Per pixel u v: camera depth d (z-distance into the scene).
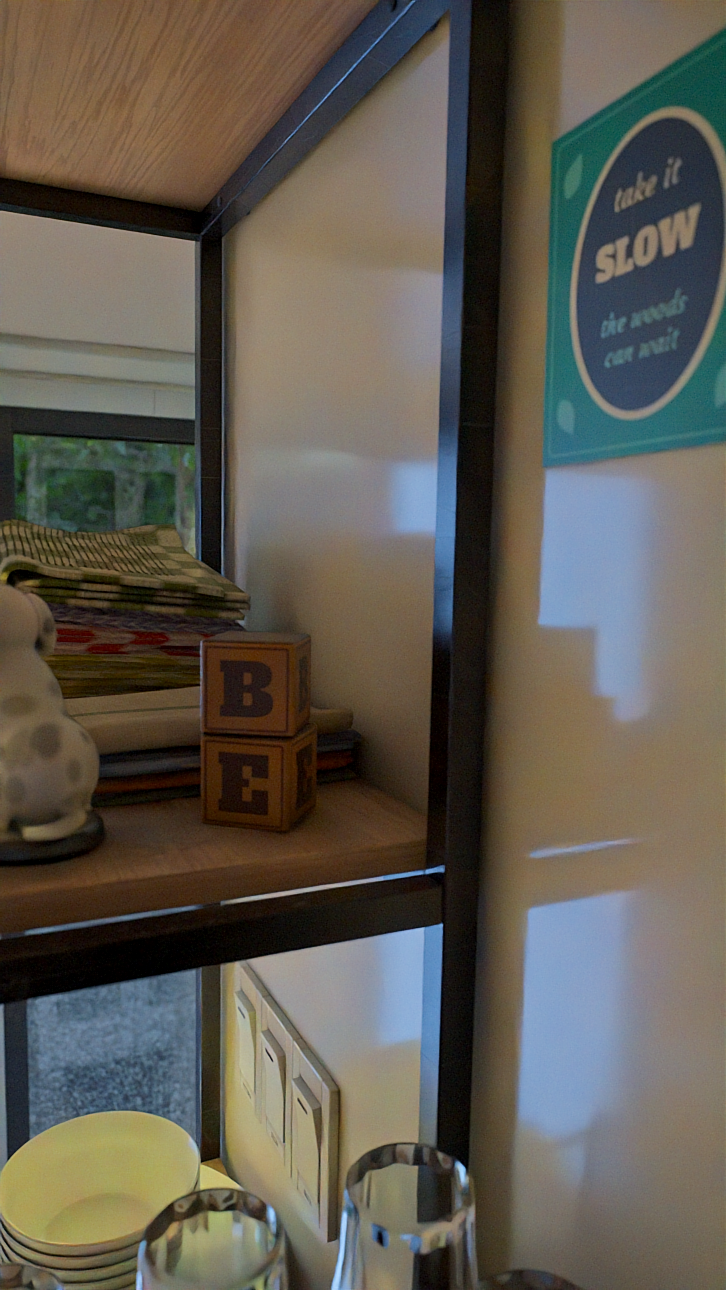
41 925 0.396
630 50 0.356
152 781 0.518
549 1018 0.423
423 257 0.508
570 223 0.388
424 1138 0.483
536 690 0.425
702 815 0.335
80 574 0.624
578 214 0.384
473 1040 0.485
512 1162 0.455
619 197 0.361
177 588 0.653
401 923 0.448
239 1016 0.829
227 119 0.637
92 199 0.777
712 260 0.319
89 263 1.077
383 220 0.550
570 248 0.389
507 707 0.447
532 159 0.415
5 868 0.418
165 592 0.656
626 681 0.369
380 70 0.525
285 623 0.725
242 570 0.821
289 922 0.422
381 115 0.548
